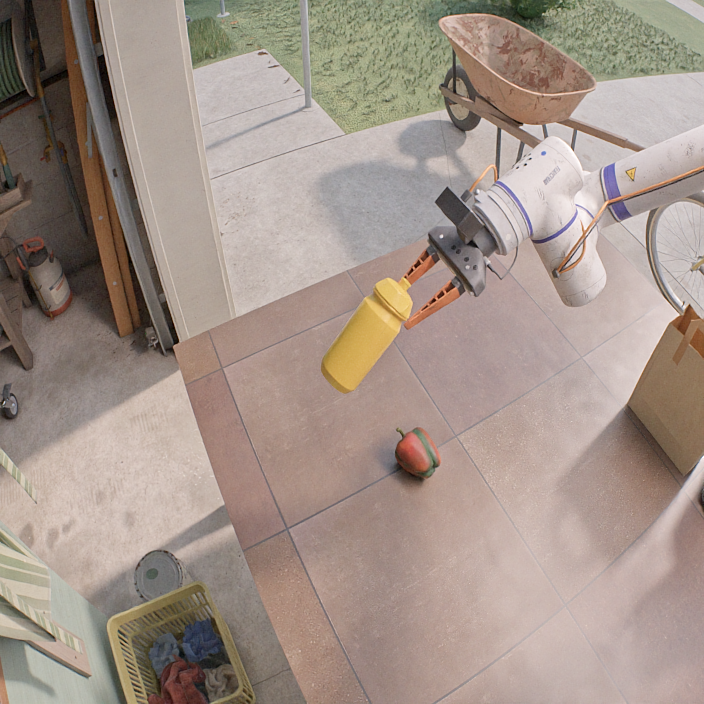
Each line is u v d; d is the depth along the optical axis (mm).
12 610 614
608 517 985
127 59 1303
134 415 1974
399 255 1452
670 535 948
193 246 1845
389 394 1176
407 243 2595
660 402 1050
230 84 3783
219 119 3420
